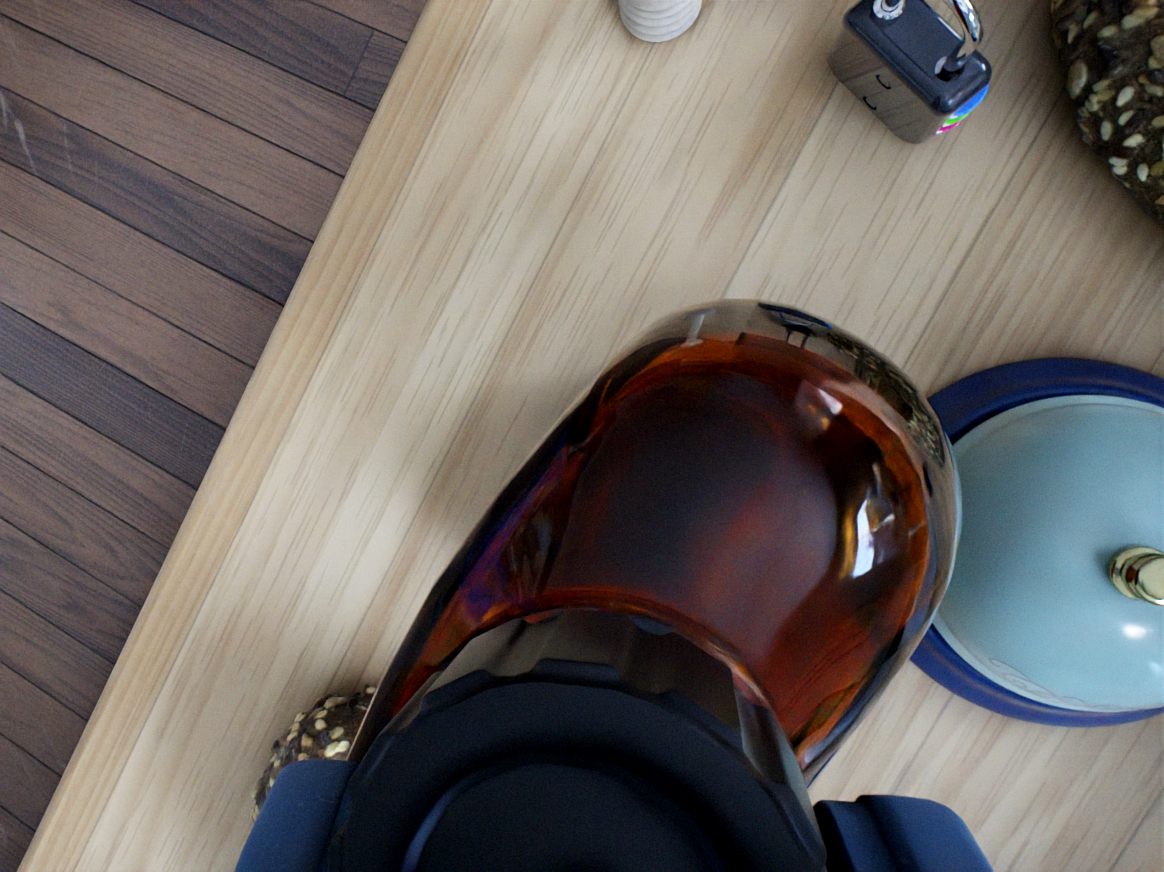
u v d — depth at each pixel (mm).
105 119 1289
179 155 1259
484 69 279
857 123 252
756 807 60
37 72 1318
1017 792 242
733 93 260
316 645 294
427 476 284
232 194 1238
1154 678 199
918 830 77
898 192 249
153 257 1270
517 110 276
